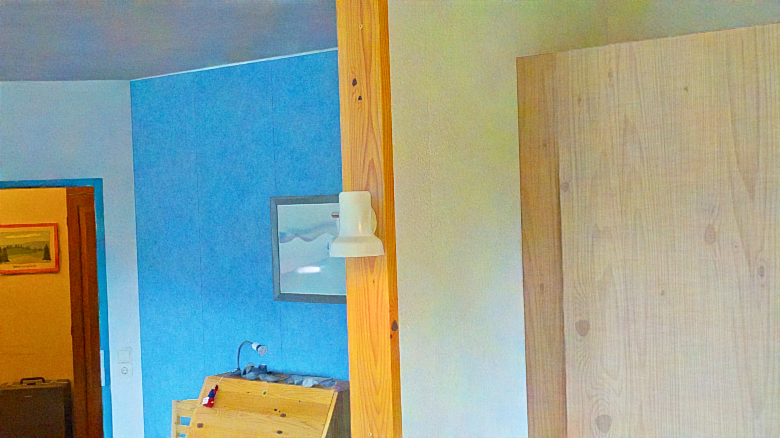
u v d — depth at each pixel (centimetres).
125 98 508.6
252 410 423.2
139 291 510.6
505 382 234.2
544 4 253.8
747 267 207.0
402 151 200.6
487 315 227.7
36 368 672.6
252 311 461.9
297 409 409.4
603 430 228.1
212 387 439.1
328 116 429.5
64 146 504.2
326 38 401.7
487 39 229.5
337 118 426.5
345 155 200.1
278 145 447.9
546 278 237.7
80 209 639.5
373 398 198.2
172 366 497.4
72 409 676.9
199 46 410.8
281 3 328.8
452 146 216.3
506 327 234.9
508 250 236.3
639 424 222.8
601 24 283.3
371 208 196.1
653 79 217.7
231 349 471.4
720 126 209.3
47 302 673.0
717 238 210.6
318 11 344.7
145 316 508.5
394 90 198.6
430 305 208.2
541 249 238.2
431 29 210.1
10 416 641.8
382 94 194.3
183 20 352.7
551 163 235.7
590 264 228.5
